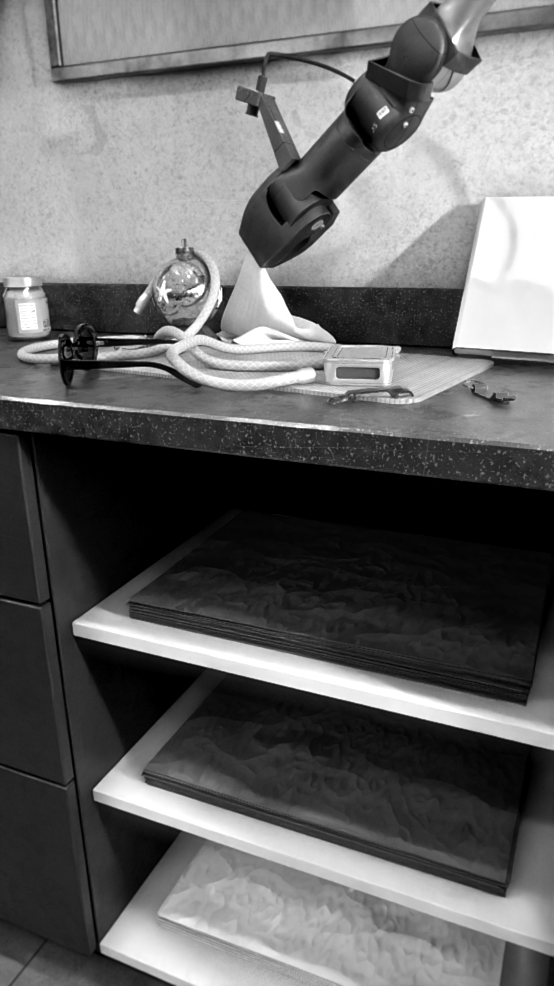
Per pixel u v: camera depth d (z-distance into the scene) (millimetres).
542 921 770
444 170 973
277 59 1012
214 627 837
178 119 1097
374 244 1040
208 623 839
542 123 912
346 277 1070
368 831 854
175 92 1086
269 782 933
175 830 1200
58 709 882
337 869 837
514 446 556
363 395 707
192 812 922
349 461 614
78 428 718
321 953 979
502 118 928
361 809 887
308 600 867
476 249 924
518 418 629
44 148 1203
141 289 1175
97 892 1007
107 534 927
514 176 943
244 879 1093
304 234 936
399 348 806
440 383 758
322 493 1169
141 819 1093
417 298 1007
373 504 1140
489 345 879
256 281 1000
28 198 1245
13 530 809
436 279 1021
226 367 840
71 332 1244
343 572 937
